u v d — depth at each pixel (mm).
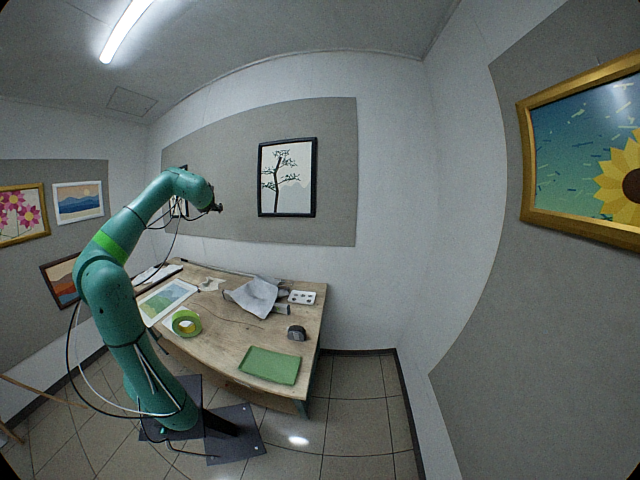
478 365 243
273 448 290
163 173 325
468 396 201
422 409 389
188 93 684
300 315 654
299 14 273
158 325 362
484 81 194
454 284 558
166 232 1062
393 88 610
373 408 586
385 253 869
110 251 137
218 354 363
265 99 710
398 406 557
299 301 755
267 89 688
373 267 898
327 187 808
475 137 365
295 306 717
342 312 1005
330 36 444
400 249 853
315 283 941
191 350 332
